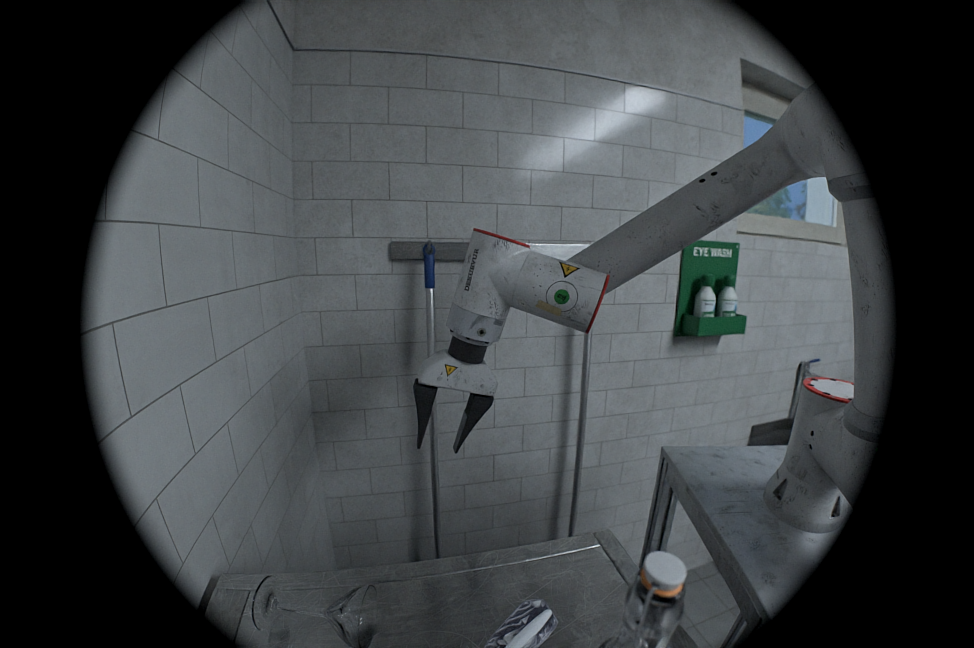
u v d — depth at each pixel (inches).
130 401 12.17
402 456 43.21
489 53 36.03
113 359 11.30
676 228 18.04
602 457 49.87
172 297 15.56
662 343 48.18
